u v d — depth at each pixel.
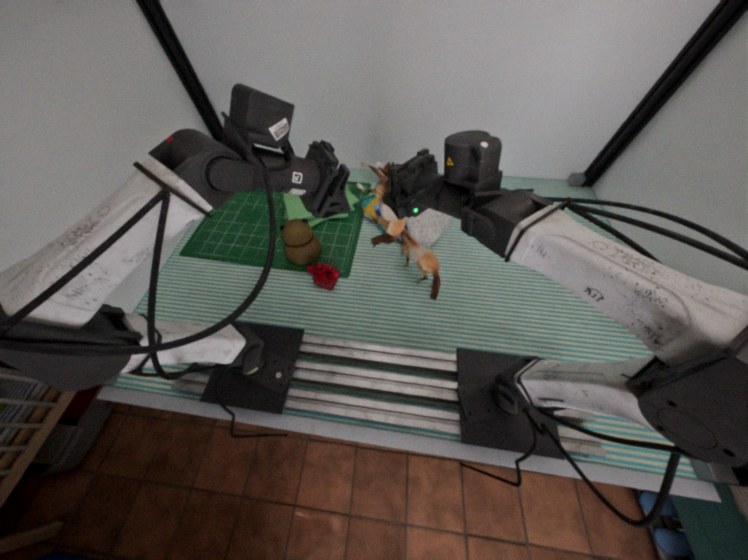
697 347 0.199
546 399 0.401
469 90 0.799
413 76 0.788
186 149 0.273
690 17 0.613
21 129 0.510
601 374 0.310
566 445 0.521
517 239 0.300
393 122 0.913
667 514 1.047
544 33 0.670
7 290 0.225
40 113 0.535
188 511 1.157
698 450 0.222
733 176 0.565
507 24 0.665
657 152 0.738
